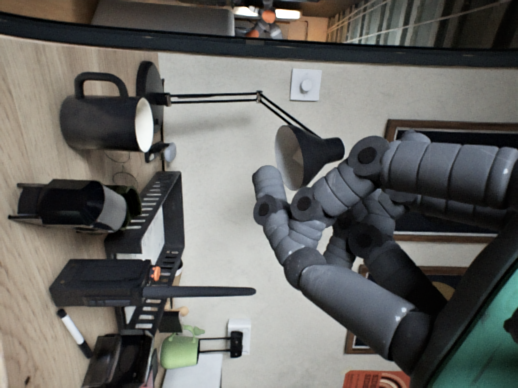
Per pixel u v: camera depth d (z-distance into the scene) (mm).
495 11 2828
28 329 379
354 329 107
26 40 361
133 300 419
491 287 81
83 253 488
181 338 994
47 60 393
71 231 452
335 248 162
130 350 536
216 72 896
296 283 129
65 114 413
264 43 874
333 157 637
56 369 440
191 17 2015
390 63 905
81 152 472
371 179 124
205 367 1052
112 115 416
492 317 79
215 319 1221
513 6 2728
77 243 470
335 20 8129
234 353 1192
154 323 695
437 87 945
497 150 97
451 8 3506
